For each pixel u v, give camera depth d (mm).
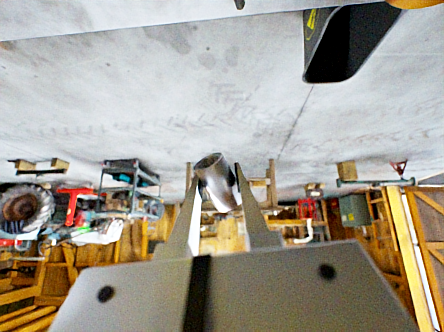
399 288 4506
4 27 236
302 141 2397
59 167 2874
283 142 2420
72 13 222
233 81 1452
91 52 1215
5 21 230
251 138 2315
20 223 3904
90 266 6873
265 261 80
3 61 1275
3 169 3352
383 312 61
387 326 59
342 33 982
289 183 4375
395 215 4391
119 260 6944
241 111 1806
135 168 2850
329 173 3668
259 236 102
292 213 6834
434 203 4470
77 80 1434
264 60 1278
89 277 87
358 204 5228
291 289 71
